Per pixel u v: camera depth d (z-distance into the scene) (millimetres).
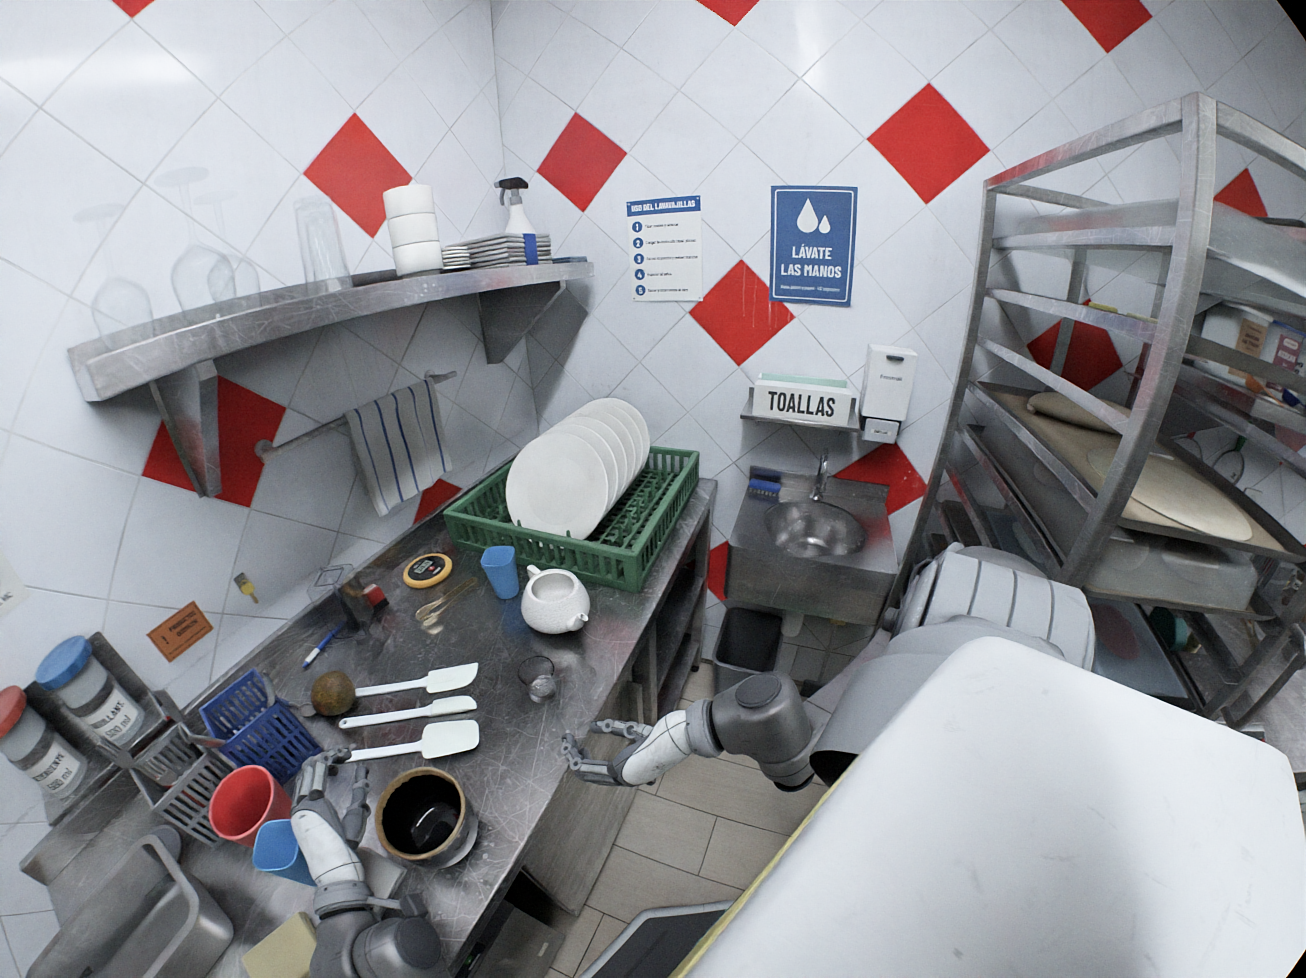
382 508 825
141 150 318
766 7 608
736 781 1229
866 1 522
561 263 907
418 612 785
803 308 944
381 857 396
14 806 206
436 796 466
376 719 584
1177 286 191
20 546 282
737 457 1215
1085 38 345
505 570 794
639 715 862
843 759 204
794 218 844
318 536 767
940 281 777
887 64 586
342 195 655
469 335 1078
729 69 718
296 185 566
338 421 712
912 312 838
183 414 424
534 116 930
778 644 1313
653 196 944
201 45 314
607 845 955
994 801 69
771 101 727
